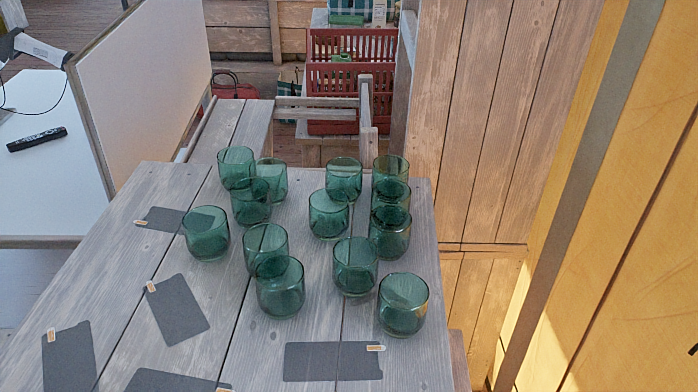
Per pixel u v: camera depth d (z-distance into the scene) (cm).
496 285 156.7
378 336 79.7
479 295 159.0
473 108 119.3
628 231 101.5
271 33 354.7
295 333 79.8
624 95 103.1
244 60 378.0
